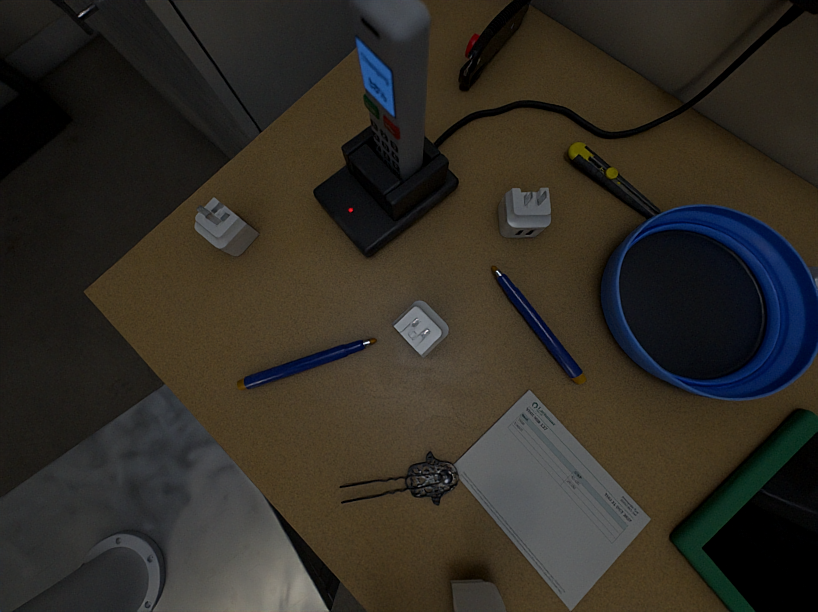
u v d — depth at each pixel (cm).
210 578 41.6
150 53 46.7
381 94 19.9
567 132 33.5
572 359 27.5
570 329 29.2
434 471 27.0
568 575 25.1
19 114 123.4
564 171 32.6
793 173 32.0
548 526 25.8
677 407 27.6
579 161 31.4
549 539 25.6
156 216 113.6
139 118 122.5
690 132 33.2
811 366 28.1
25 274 110.1
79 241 112.3
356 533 26.1
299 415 28.2
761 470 25.4
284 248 31.5
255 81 36.9
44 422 99.6
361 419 28.0
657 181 32.1
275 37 35.2
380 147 26.6
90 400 100.7
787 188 31.6
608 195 31.9
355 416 28.0
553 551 25.4
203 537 42.6
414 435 27.6
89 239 112.4
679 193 31.8
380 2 15.1
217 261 31.4
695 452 26.8
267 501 43.4
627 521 25.8
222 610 40.8
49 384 102.1
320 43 40.1
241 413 28.3
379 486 26.8
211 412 28.4
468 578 25.3
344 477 27.0
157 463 44.6
